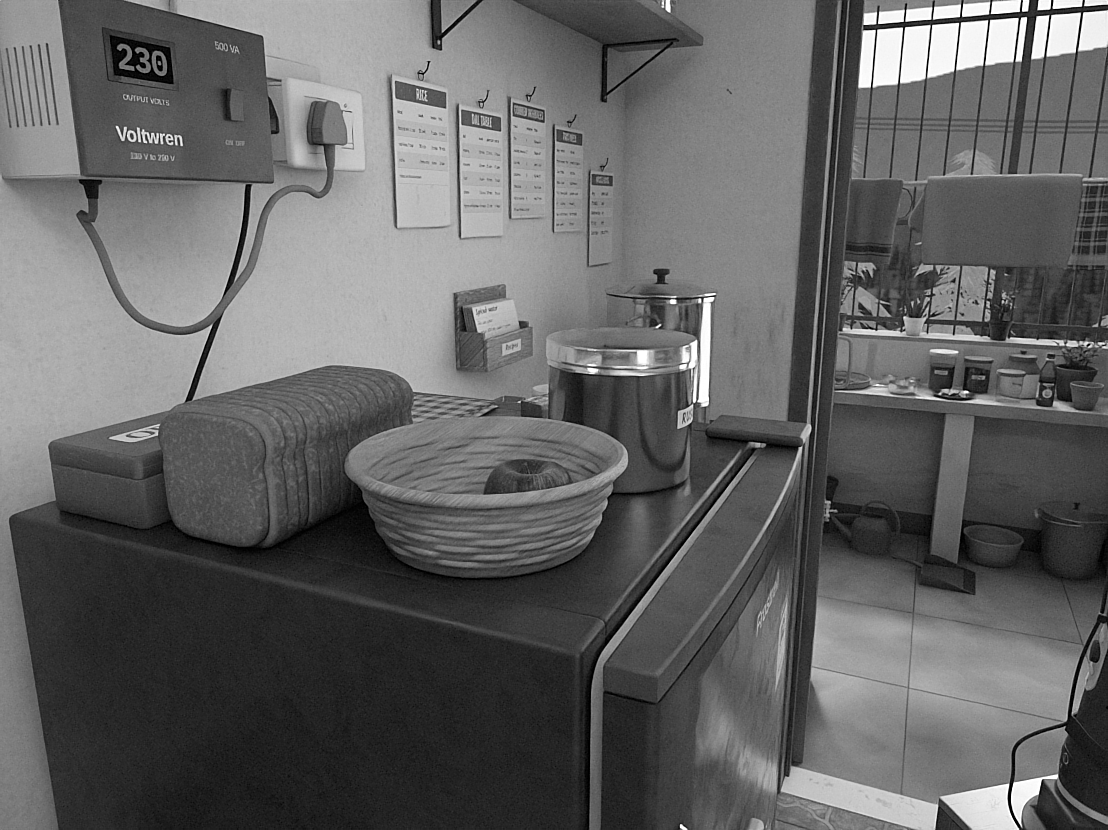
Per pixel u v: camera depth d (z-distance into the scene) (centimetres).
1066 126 345.8
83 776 71.1
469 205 137.3
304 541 62.4
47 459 75.2
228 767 62.5
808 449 204.2
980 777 226.6
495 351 138.5
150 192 82.3
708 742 55.5
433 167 126.5
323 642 55.4
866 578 348.4
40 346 73.6
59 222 74.1
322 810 59.0
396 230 120.4
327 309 108.2
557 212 169.2
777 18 181.4
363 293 114.8
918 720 251.8
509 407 104.3
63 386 76.0
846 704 260.0
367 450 63.1
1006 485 373.5
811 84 180.6
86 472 65.7
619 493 72.6
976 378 355.9
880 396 355.9
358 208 112.0
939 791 221.2
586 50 175.9
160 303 84.7
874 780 225.5
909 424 385.6
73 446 66.1
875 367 386.6
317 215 104.8
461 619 50.6
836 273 200.1
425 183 125.0
